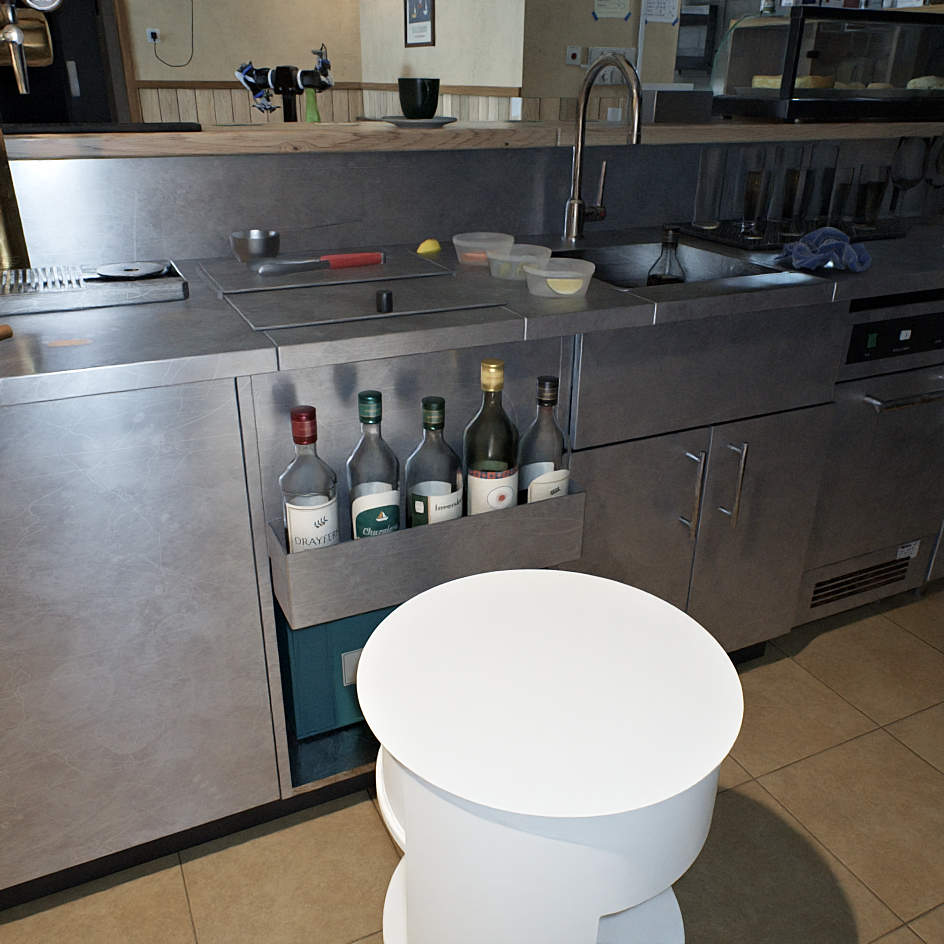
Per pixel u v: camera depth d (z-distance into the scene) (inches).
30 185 56.45
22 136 54.69
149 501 44.23
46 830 49.09
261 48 236.36
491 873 30.81
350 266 58.07
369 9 236.65
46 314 47.87
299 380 45.23
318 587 45.82
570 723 32.58
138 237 60.48
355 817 59.60
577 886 30.56
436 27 201.25
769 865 56.34
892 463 72.50
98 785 49.43
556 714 33.03
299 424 43.37
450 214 69.91
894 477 73.38
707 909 53.30
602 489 57.51
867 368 66.47
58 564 43.44
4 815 47.57
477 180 69.78
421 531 47.33
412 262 59.90
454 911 32.52
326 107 249.66
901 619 82.30
